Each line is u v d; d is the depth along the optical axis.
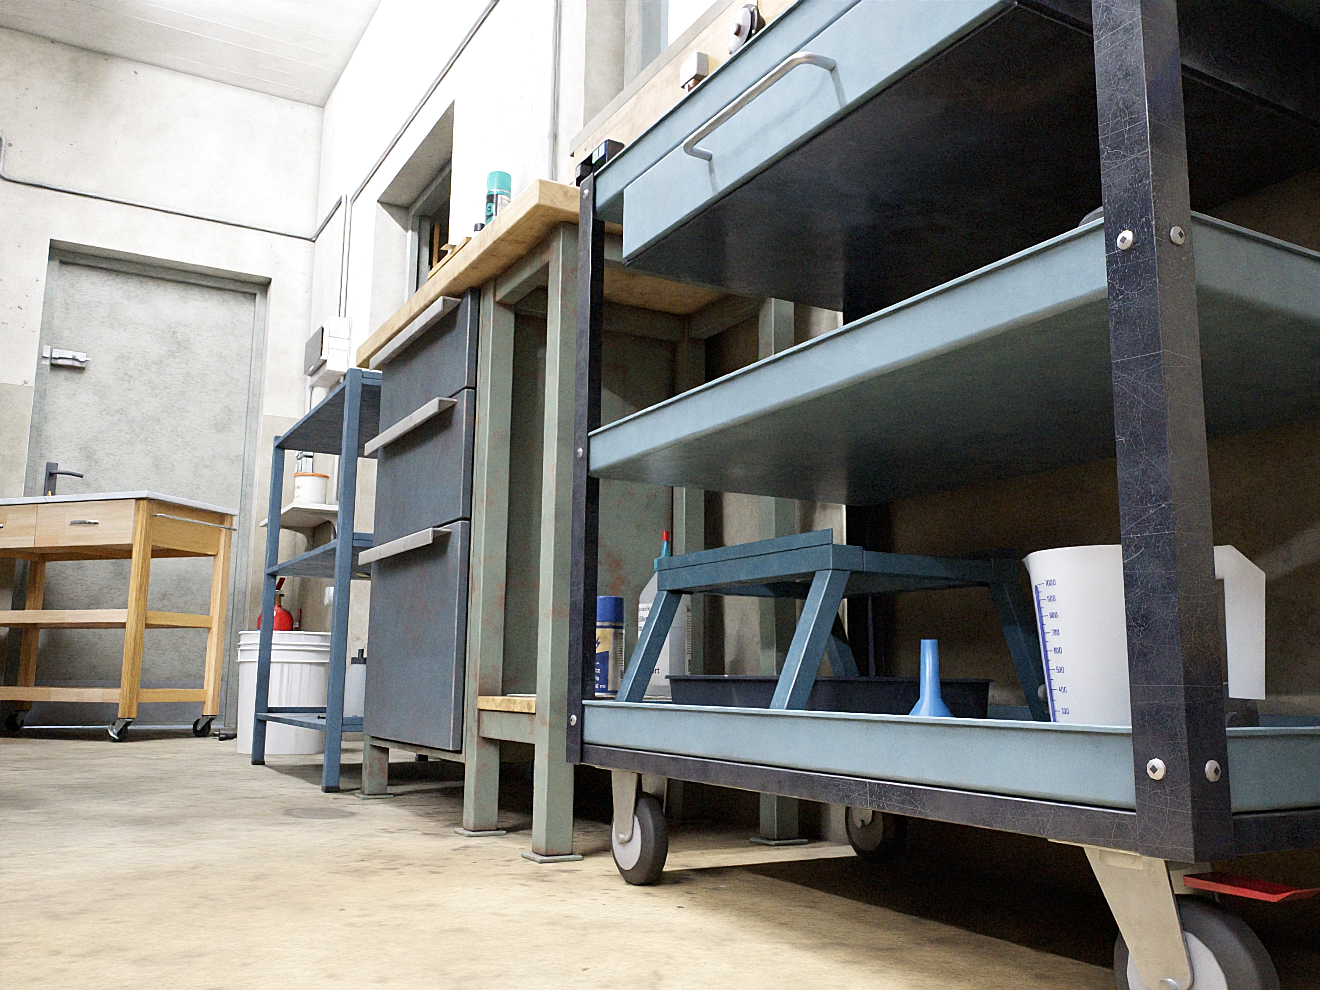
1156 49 0.698
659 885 1.247
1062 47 0.856
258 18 4.645
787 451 1.201
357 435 2.326
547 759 1.419
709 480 1.380
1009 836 1.329
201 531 4.147
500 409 1.730
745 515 1.883
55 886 1.197
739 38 1.888
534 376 1.812
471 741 1.652
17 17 4.658
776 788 0.962
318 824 1.728
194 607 4.938
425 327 1.958
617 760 1.217
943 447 1.171
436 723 1.741
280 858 1.400
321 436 2.864
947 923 1.067
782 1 1.847
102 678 4.725
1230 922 0.648
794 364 0.996
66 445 4.778
